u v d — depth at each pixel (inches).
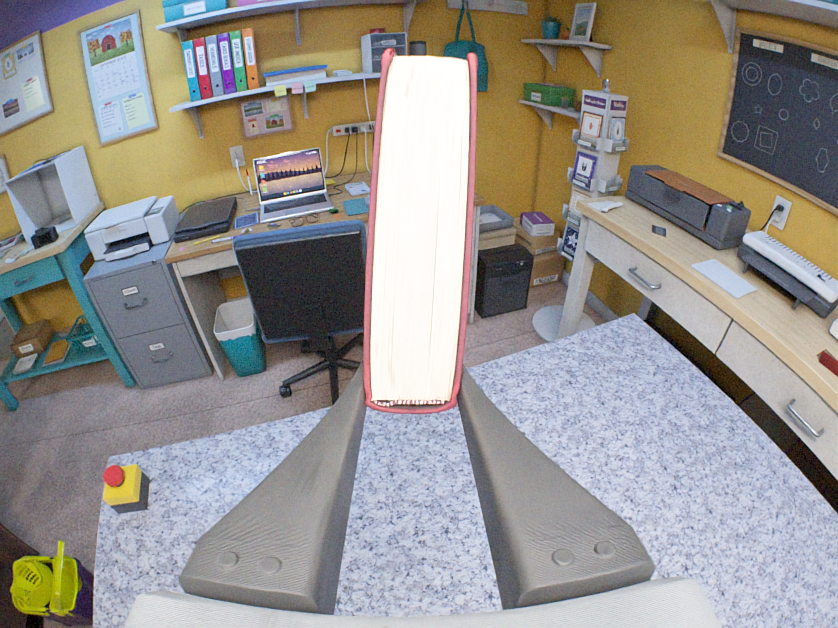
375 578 19.01
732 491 20.63
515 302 88.75
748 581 15.15
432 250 5.92
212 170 74.01
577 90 75.46
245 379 74.17
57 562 27.28
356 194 72.09
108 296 58.04
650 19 50.32
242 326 78.38
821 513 16.79
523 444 4.25
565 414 28.16
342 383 73.26
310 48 66.75
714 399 27.67
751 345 29.85
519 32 76.38
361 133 80.56
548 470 3.73
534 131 92.64
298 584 2.42
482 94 83.29
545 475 3.65
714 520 19.26
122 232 58.93
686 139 53.49
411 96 5.66
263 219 63.63
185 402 68.76
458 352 5.95
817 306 28.41
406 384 6.15
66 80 50.62
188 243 59.46
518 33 76.48
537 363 32.80
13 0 34.28
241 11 52.36
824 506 17.11
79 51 48.71
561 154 87.88
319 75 63.18
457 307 6.00
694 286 35.61
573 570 2.45
